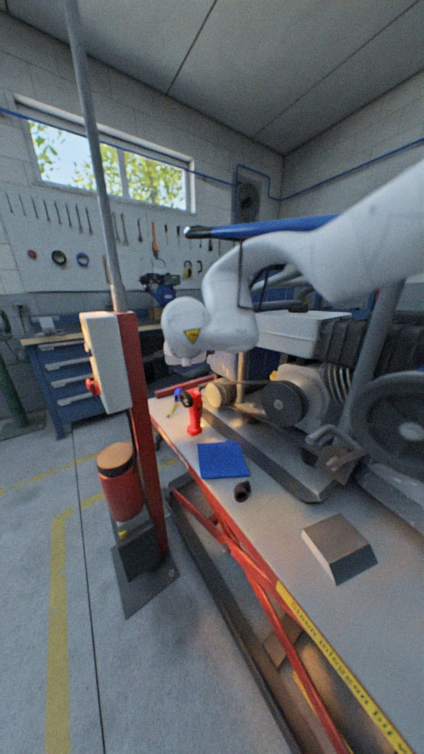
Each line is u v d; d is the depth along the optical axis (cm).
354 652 30.3
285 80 187.4
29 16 139.7
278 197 309.2
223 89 194.0
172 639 72.1
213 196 254.1
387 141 208.5
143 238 223.6
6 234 168.8
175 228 238.8
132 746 55.2
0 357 167.3
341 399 47.7
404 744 24.8
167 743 55.5
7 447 167.4
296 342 51.7
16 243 172.1
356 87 195.9
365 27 150.9
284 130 246.0
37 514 115.0
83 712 59.9
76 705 61.0
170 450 159.1
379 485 47.9
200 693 62.2
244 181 270.3
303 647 69.7
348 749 47.2
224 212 268.6
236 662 67.3
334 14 143.3
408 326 35.3
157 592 83.0
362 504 50.9
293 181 290.7
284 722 54.7
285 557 41.3
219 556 94.4
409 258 16.7
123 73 177.5
